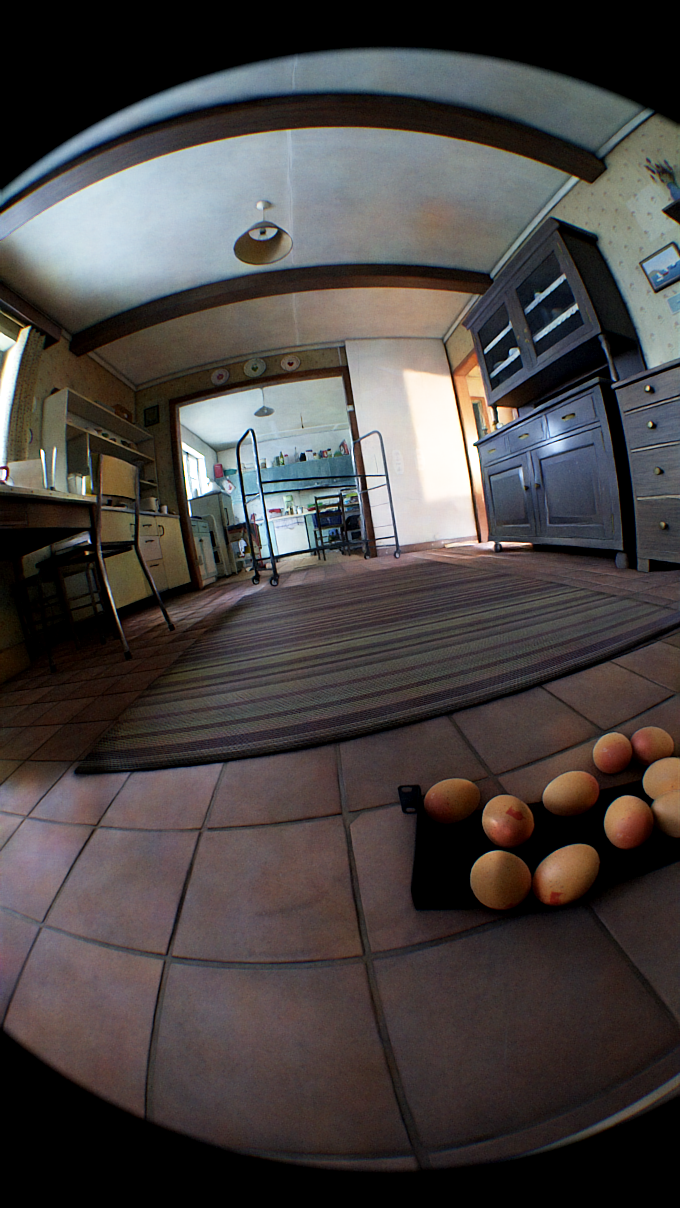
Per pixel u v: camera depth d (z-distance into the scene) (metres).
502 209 1.095
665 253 0.601
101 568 0.964
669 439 0.888
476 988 0.120
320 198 0.982
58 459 1.475
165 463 3.005
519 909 0.177
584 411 1.251
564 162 0.478
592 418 1.220
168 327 1.934
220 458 6.108
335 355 3.079
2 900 0.104
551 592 1.069
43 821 0.250
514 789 0.311
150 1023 0.067
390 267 1.793
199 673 0.777
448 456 3.517
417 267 1.822
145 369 2.439
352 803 0.330
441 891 0.208
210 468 5.648
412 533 3.634
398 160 0.700
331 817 0.314
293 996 0.121
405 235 1.441
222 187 0.686
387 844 0.269
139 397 2.737
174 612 1.991
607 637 0.629
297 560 5.780
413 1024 0.099
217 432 5.031
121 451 2.334
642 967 0.092
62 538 1.241
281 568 4.360
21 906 0.113
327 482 6.321
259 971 0.139
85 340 1.440
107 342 1.603
